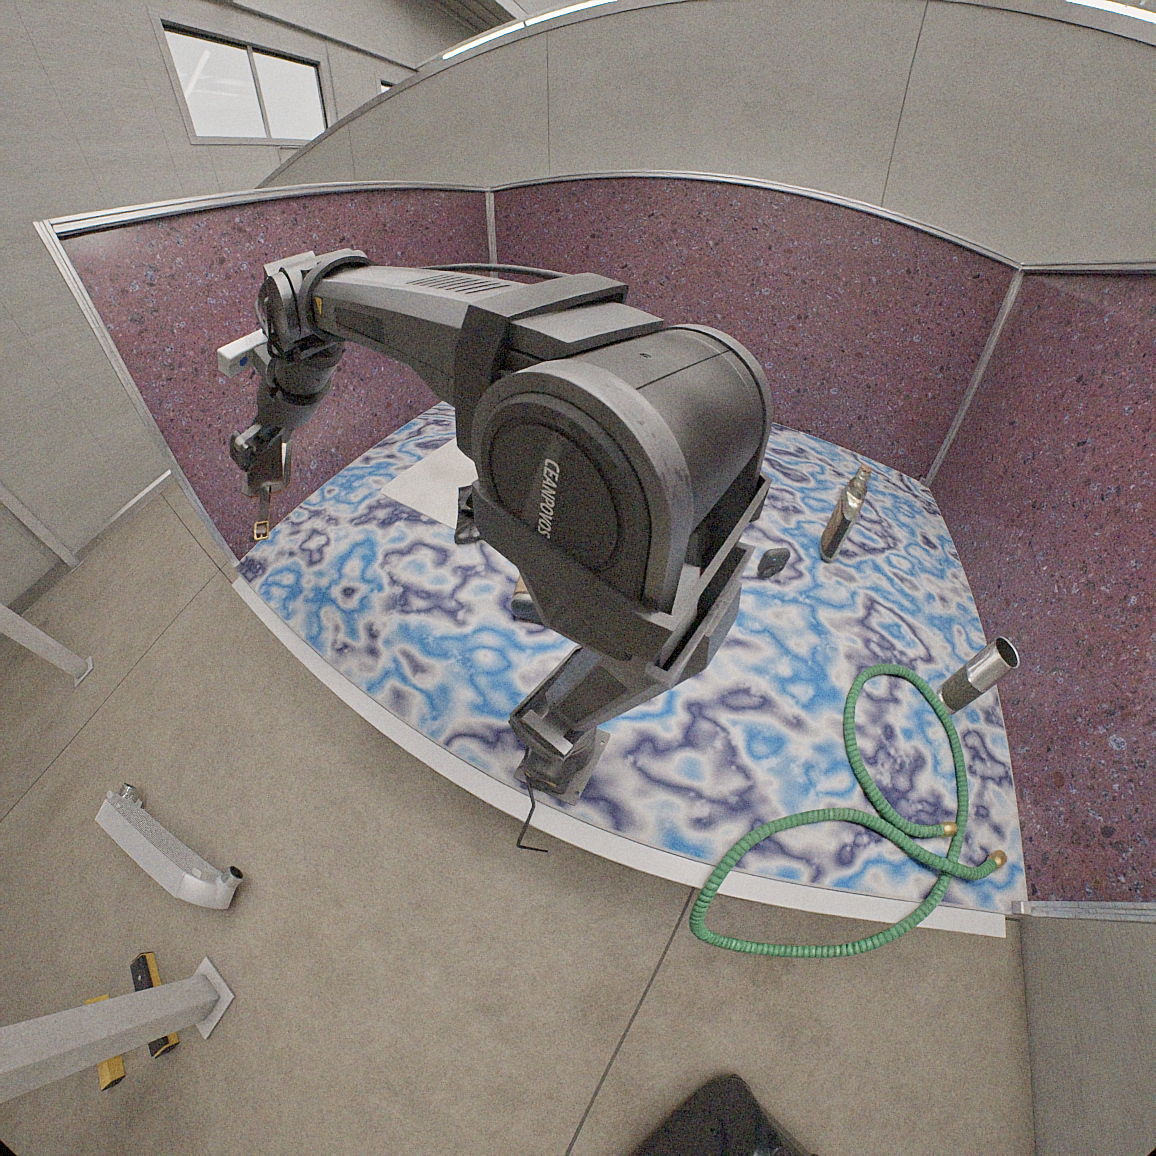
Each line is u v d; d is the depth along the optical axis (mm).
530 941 707
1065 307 270
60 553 1512
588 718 225
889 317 646
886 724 407
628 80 579
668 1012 535
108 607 1400
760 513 695
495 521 109
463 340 94
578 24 458
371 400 873
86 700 925
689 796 379
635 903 795
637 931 730
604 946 699
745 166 693
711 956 648
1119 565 203
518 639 534
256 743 1036
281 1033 365
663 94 589
